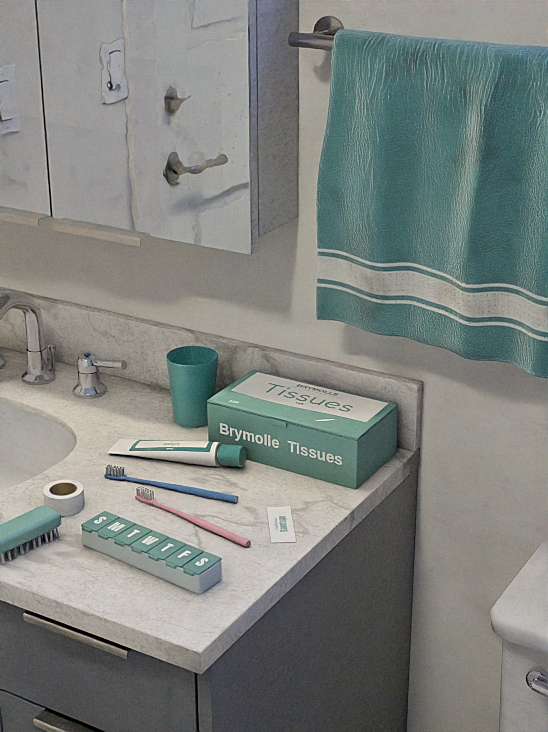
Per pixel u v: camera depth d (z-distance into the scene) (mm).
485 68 1483
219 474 1736
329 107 1604
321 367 1824
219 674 1424
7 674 1593
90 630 1454
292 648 1576
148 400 1951
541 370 1569
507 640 1565
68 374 2040
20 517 1566
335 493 1687
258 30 1596
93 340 2030
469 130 1525
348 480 1697
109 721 1523
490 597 1837
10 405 1962
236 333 1907
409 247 1629
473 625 1870
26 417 1952
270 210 1710
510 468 1747
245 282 1866
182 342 1938
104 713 1523
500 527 1788
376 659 1828
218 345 1905
